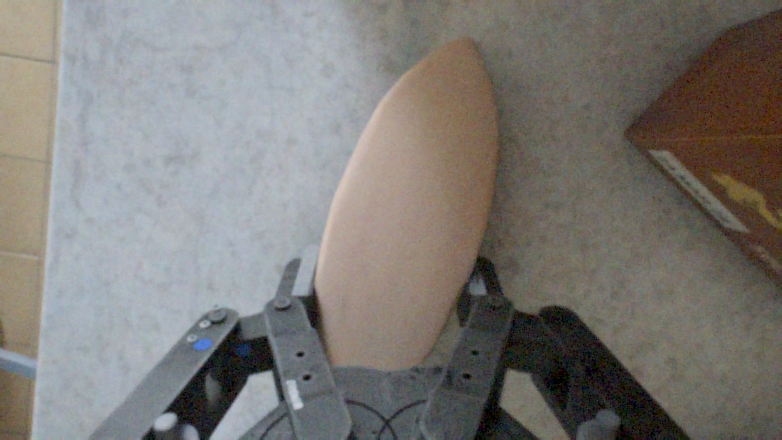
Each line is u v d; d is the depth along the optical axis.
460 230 0.172
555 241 0.213
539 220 0.212
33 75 1.067
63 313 0.218
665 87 0.206
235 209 0.212
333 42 0.204
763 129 0.129
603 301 0.216
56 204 0.212
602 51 0.204
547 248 0.214
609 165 0.210
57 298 0.217
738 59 0.170
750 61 0.161
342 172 0.210
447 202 0.171
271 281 0.216
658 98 0.204
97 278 0.216
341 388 0.132
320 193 0.211
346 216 0.172
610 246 0.214
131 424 0.121
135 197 0.212
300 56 0.205
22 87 1.070
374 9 0.203
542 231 0.213
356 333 0.177
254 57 0.205
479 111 0.168
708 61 0.190
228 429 0.224
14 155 1.087
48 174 1.092
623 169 0.210
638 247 0.214
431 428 0.110
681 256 0.214
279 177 0.211
